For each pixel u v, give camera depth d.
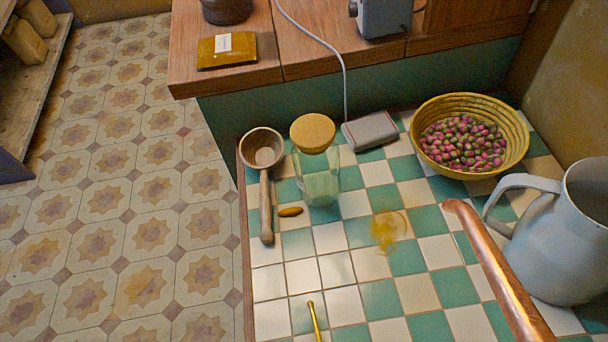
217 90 0.643
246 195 0.651
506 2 0.597
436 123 0.656
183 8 0.749
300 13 0.697
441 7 0.586
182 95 0.642
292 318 0.523
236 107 0.678
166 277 1.342
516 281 0.178
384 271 0.547
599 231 0.382
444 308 0.511
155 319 1.262
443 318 0.503
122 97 1.931
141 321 1.263
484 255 0.190
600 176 0.438
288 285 0.550
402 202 0.609
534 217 0.455
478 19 0.613
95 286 1.354
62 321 1.296
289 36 0.662
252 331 0.520
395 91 0.705
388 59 0.646
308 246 0.582
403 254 0.558
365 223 0.593
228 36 0.647
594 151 0.551
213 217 1.462
